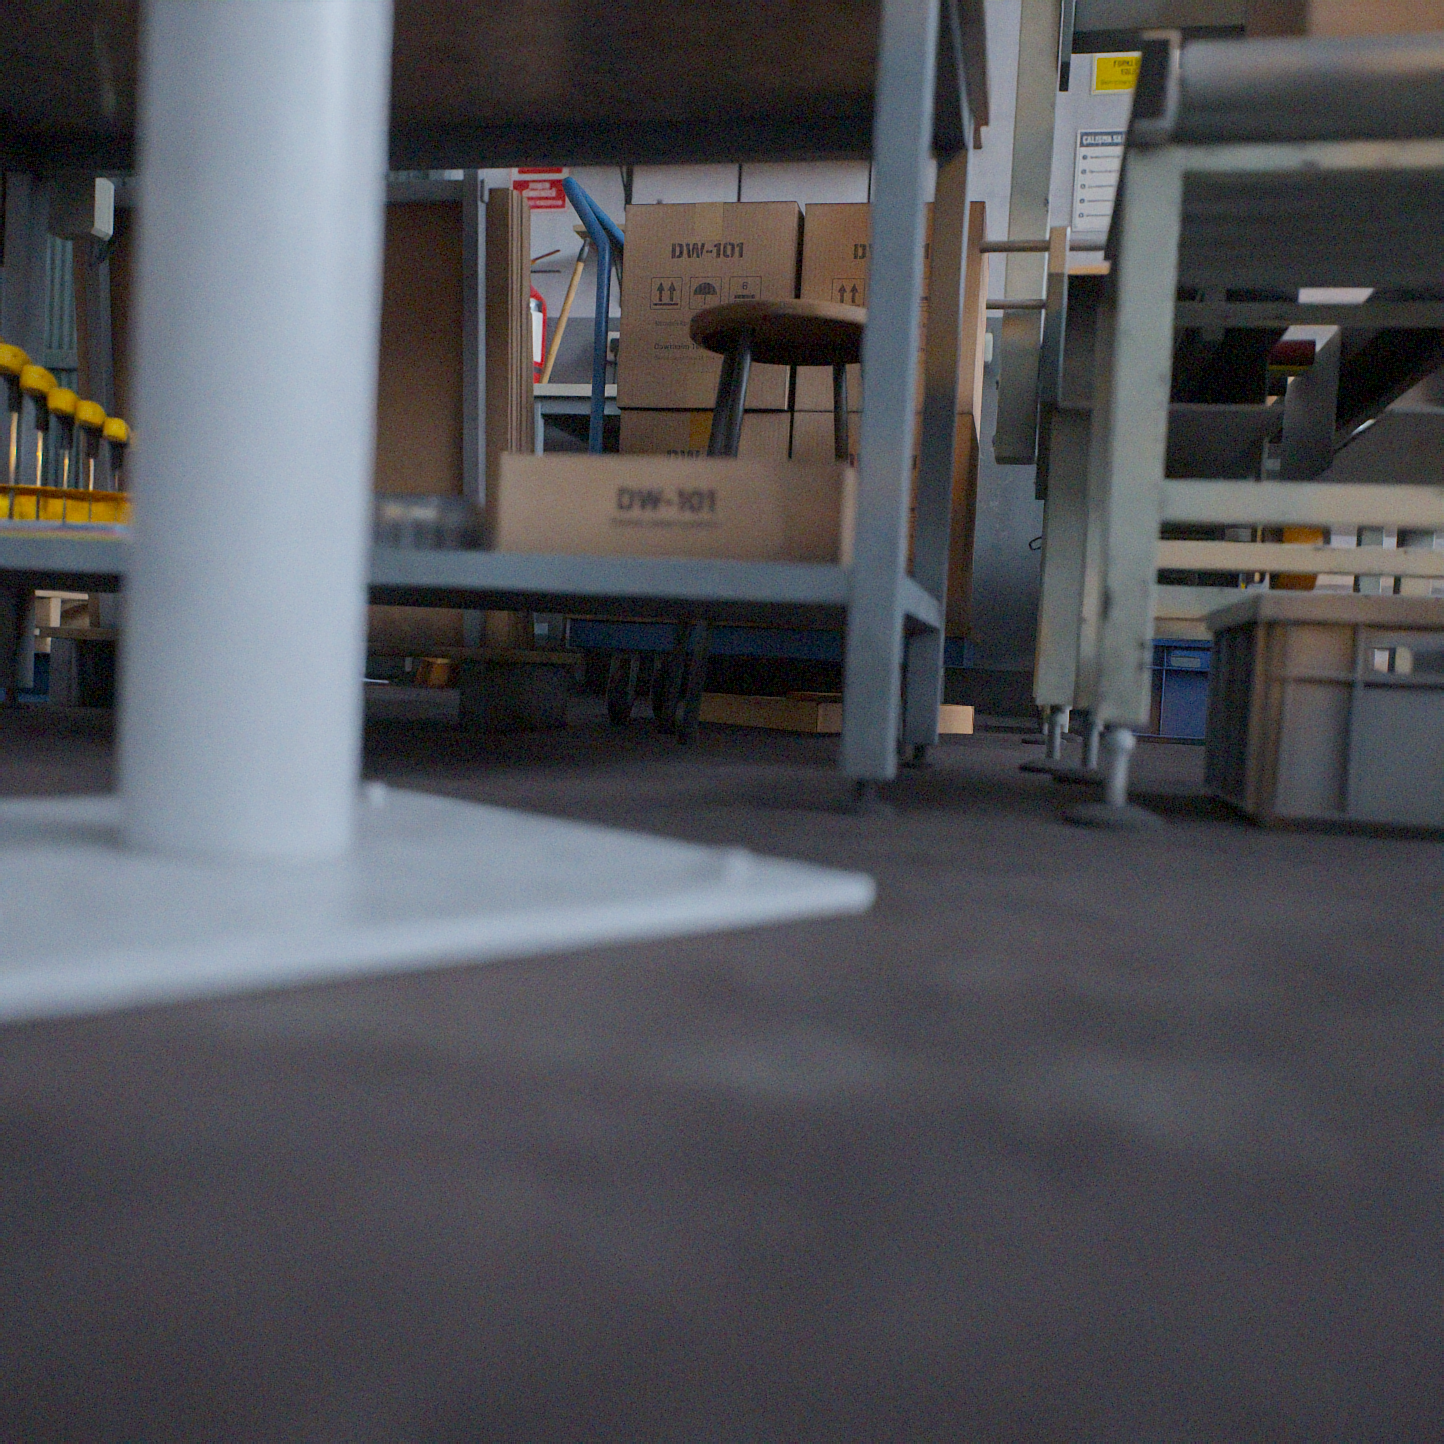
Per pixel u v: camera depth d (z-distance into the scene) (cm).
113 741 151.5
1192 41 212.6
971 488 244.9
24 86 177.6
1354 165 110.3
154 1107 35.2
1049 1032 47.3
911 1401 22.9
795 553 120.5
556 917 57.4
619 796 120.1
